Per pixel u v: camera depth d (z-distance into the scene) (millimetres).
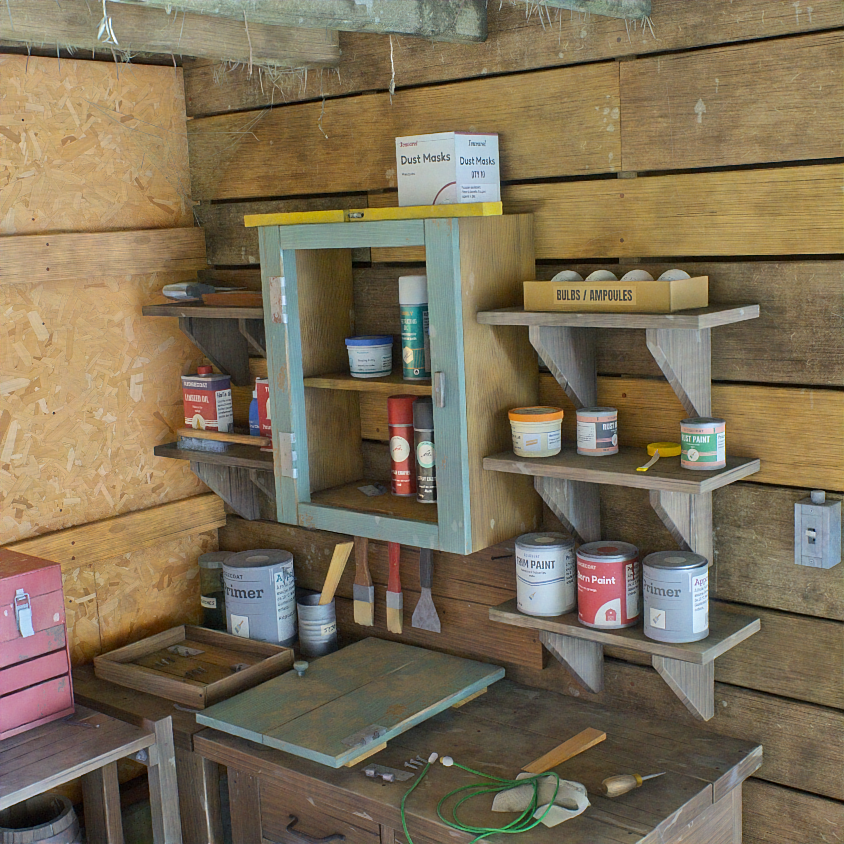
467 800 2011
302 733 2212
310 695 2388
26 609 2276
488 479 2258
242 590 2736
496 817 1950
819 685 2089
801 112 1957
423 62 2431
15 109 2573
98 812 2674
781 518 2085
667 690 2284
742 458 2093
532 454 2183
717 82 2041
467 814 1964
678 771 2078
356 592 2674
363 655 2593
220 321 2812
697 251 2111
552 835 1885
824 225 1963
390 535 2337
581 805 1910
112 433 2814
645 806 1962
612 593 2102
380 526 2350
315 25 2007
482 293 2207
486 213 2100
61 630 2345
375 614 2717
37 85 2609
